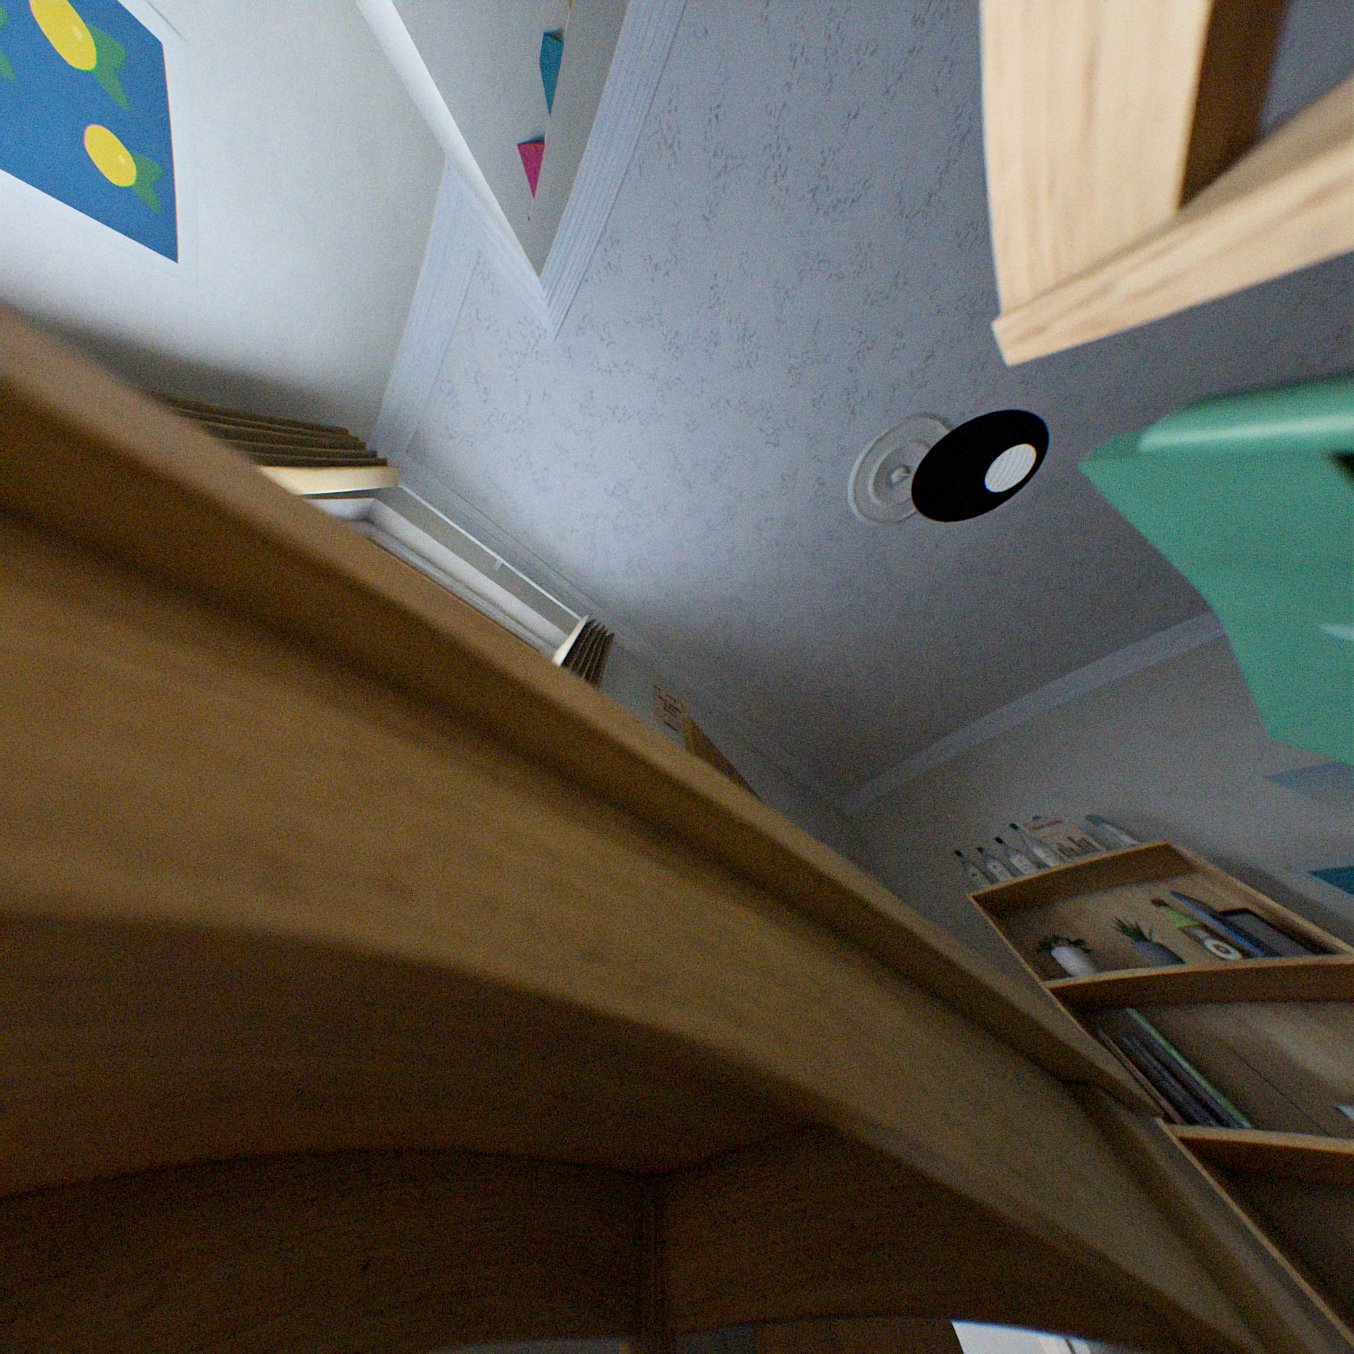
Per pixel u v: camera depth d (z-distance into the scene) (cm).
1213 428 20.6
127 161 95.3
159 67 93.7
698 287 162.2
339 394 154.4
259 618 13.5
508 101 107.9
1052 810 241.1
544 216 138.0
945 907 249.6
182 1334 38.1
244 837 9.8
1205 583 29.5
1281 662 31.6
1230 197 18.7
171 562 12.6
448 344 169.7
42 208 91.9
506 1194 50.1
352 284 136.2
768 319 167.5
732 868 22.5
